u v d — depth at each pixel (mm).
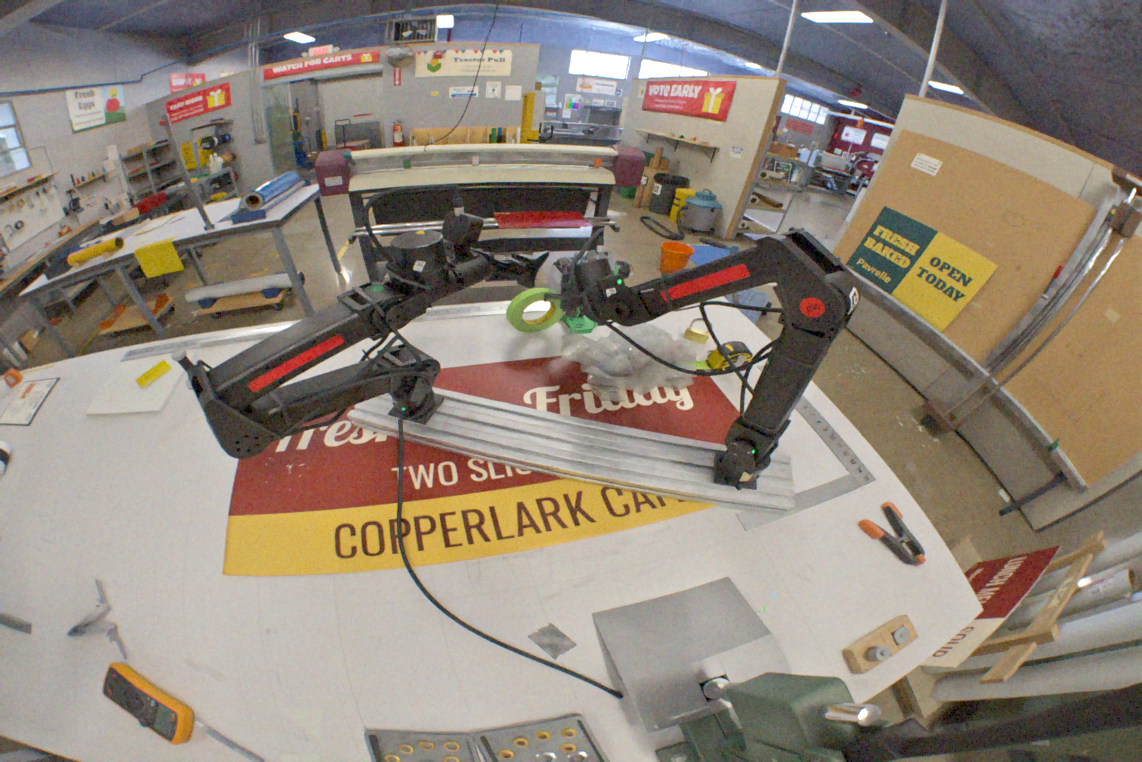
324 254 2879
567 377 777
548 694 322
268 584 372
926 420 1881
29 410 412
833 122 10162
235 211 1608
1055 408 1144
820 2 2254
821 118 10095
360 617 370
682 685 316
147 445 489
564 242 2464
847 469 643
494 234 3397
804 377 383
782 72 5148
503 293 2540
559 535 510
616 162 1926
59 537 254
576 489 577
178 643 236
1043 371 1214
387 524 489
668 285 446
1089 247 833
